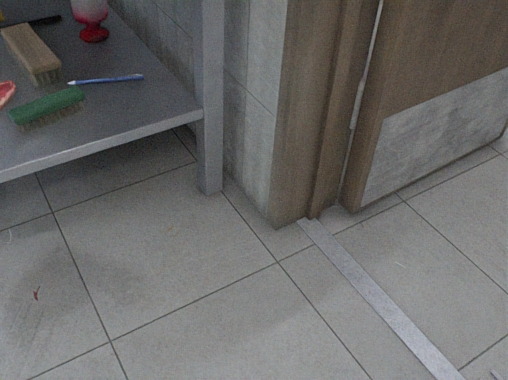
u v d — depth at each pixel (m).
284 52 0.770
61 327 0.833
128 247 0.962
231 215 1.034
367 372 0.799
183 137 1.213
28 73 0.954
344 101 0.874
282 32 0.756
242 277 0.923
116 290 0.891
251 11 0.812
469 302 0.903
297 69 0.765
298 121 0.841
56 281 0.899
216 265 0.940
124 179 1.098
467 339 0.848
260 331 0.844
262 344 0.827
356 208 1.033
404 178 1.074
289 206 0.981
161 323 0.847
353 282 0.921
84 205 1.037
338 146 0.947
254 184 1.022
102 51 1.056
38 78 0.959
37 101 0.851
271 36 0.786
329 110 0.847
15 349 0.801
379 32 0.797
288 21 0.734
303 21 0.713
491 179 1.150
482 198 1.102
